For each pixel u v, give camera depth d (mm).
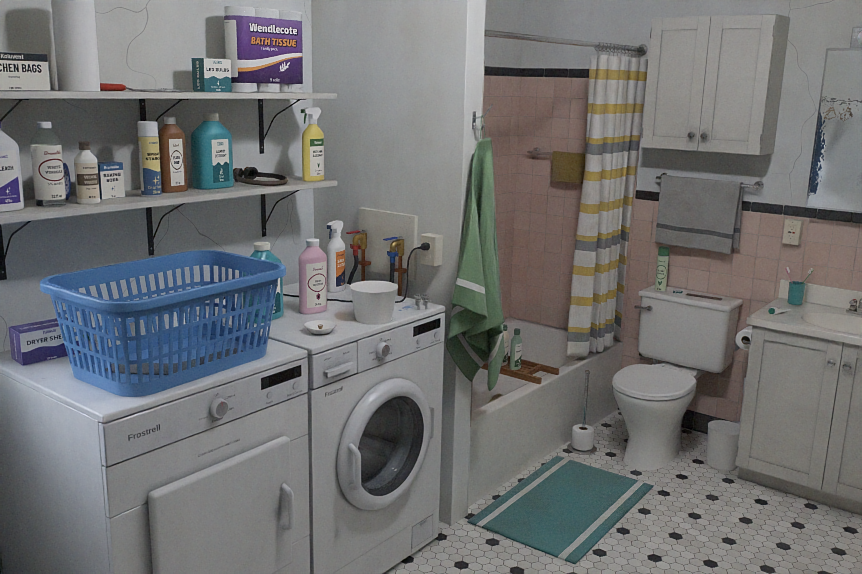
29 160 2580
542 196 4739
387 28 3155
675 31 3897
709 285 4217
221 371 2320
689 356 4133
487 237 3040
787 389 3608
